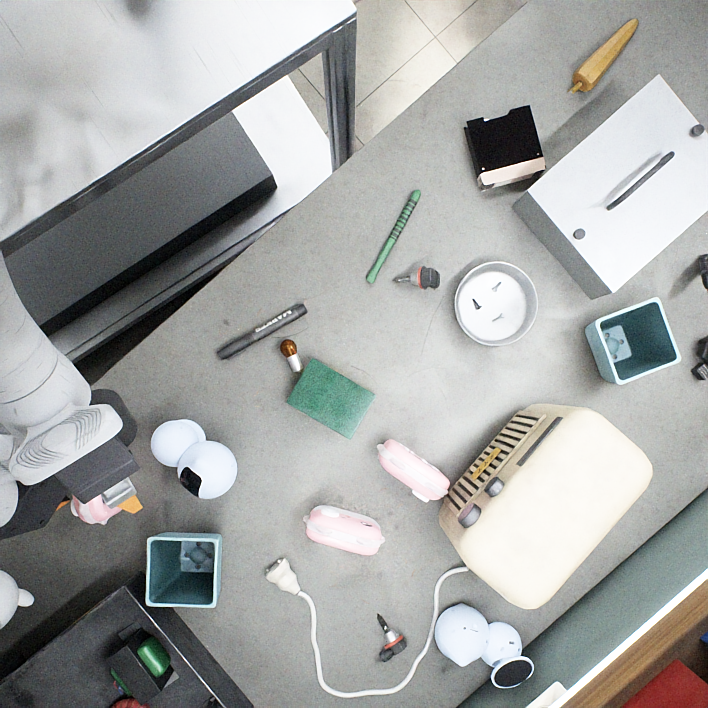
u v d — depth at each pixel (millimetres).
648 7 877
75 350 1570
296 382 884
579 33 876
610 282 815
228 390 882
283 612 898
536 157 859
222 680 873
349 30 904
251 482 888
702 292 897
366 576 900
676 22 879
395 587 902
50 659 887
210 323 877
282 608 898
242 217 1558
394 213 878
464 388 892
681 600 329
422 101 873
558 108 879
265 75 880
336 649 903
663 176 811
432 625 900
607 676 310
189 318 876
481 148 856
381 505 896
